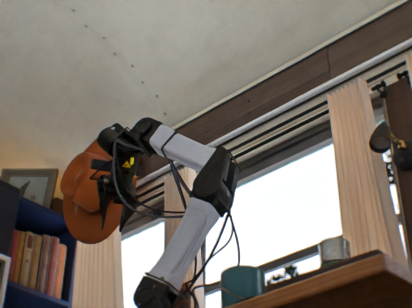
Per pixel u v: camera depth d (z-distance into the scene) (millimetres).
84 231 2444
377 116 1923
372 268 1068
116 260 2311
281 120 2118
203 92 2343
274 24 2142
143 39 2297
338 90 2010
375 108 1940
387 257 1072
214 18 2188
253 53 2213
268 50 2189
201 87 2338
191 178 2209
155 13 2222
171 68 2340
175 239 1547
